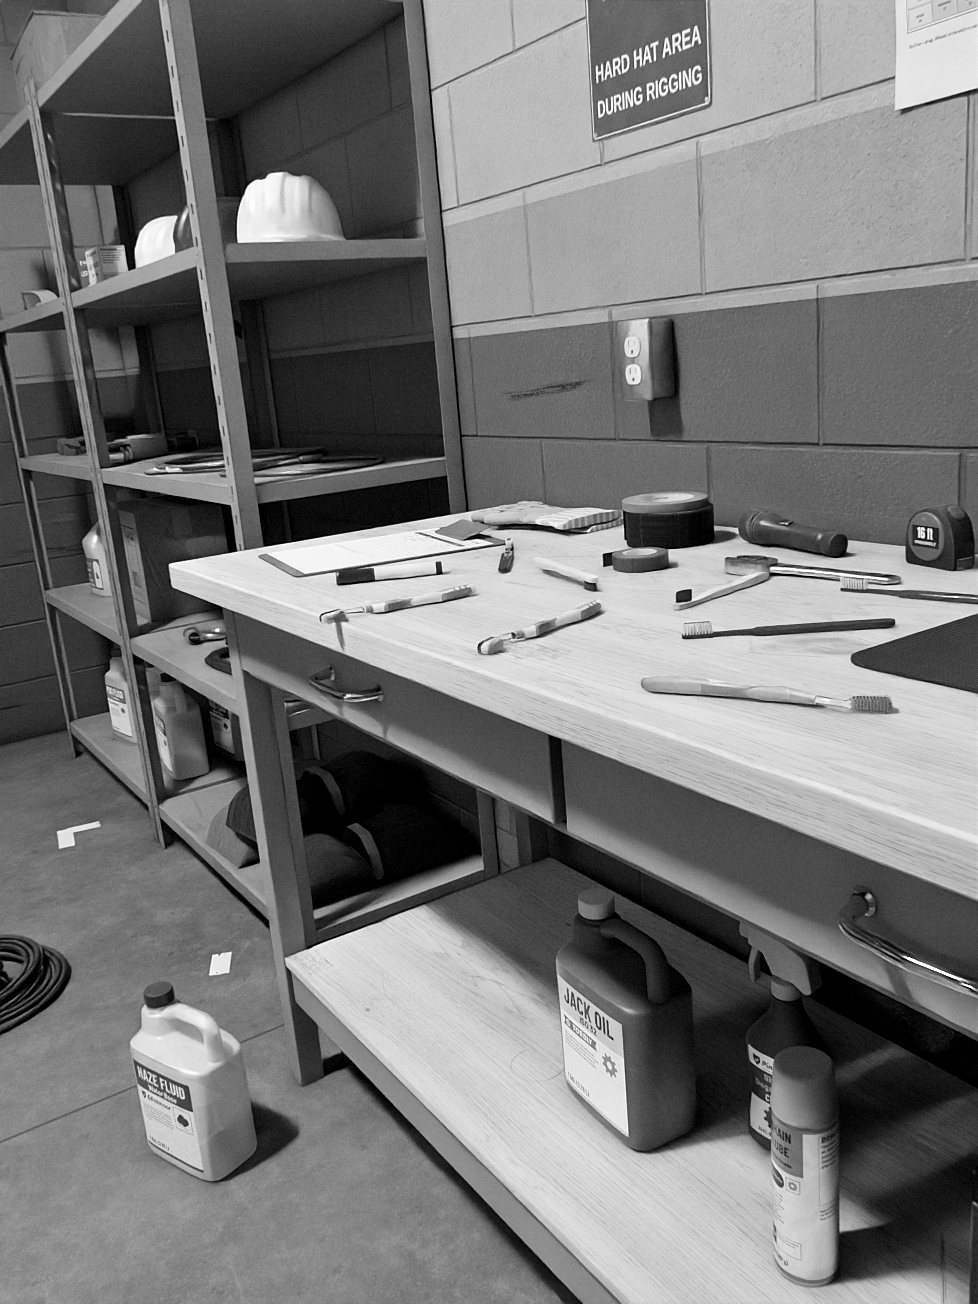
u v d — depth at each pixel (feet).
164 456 9.516
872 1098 4.482
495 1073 4.841
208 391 10.610
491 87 6.041
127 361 12.555
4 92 11.580
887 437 4.408
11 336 12.001
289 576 4.925
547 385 6.177
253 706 5.616
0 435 12.104
